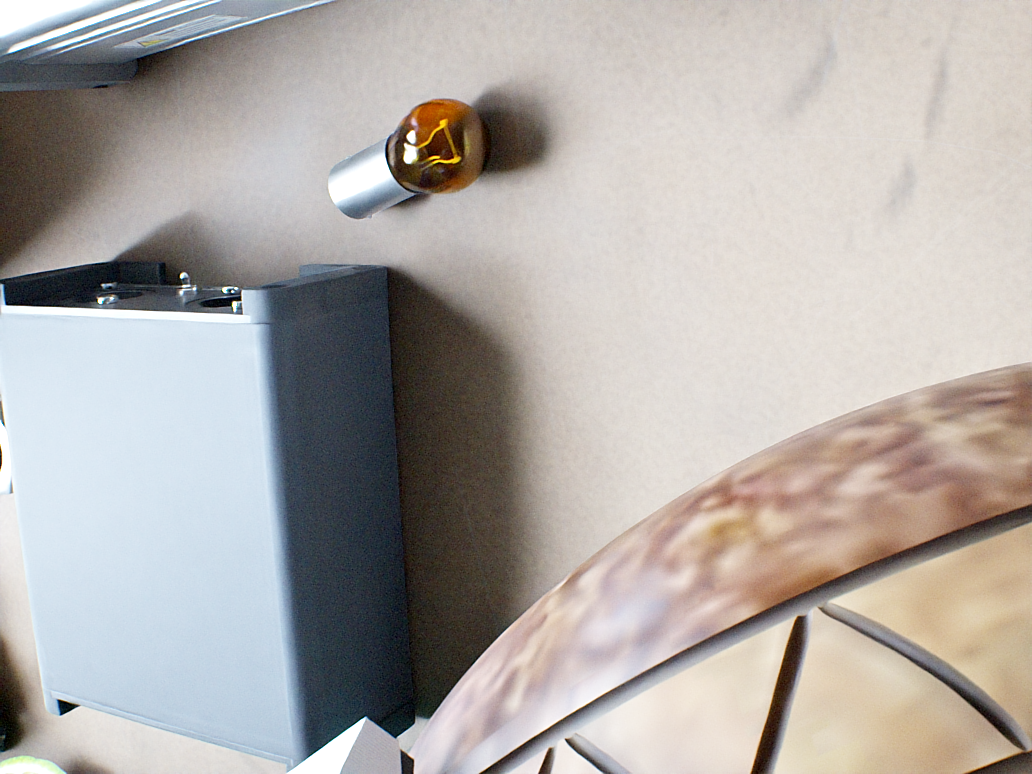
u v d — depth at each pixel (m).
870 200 0.279
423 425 0.346
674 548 0.090
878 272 0.281
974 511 0.076
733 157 0.292
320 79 0.339
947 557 0.074
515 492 0.336
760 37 0.283
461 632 0.354
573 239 0.315
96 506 0.342
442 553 0.351
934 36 0.265
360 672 0.339
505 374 0.331
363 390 0.332
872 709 0.069
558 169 0.313
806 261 0.289
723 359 0.303
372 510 0.339
